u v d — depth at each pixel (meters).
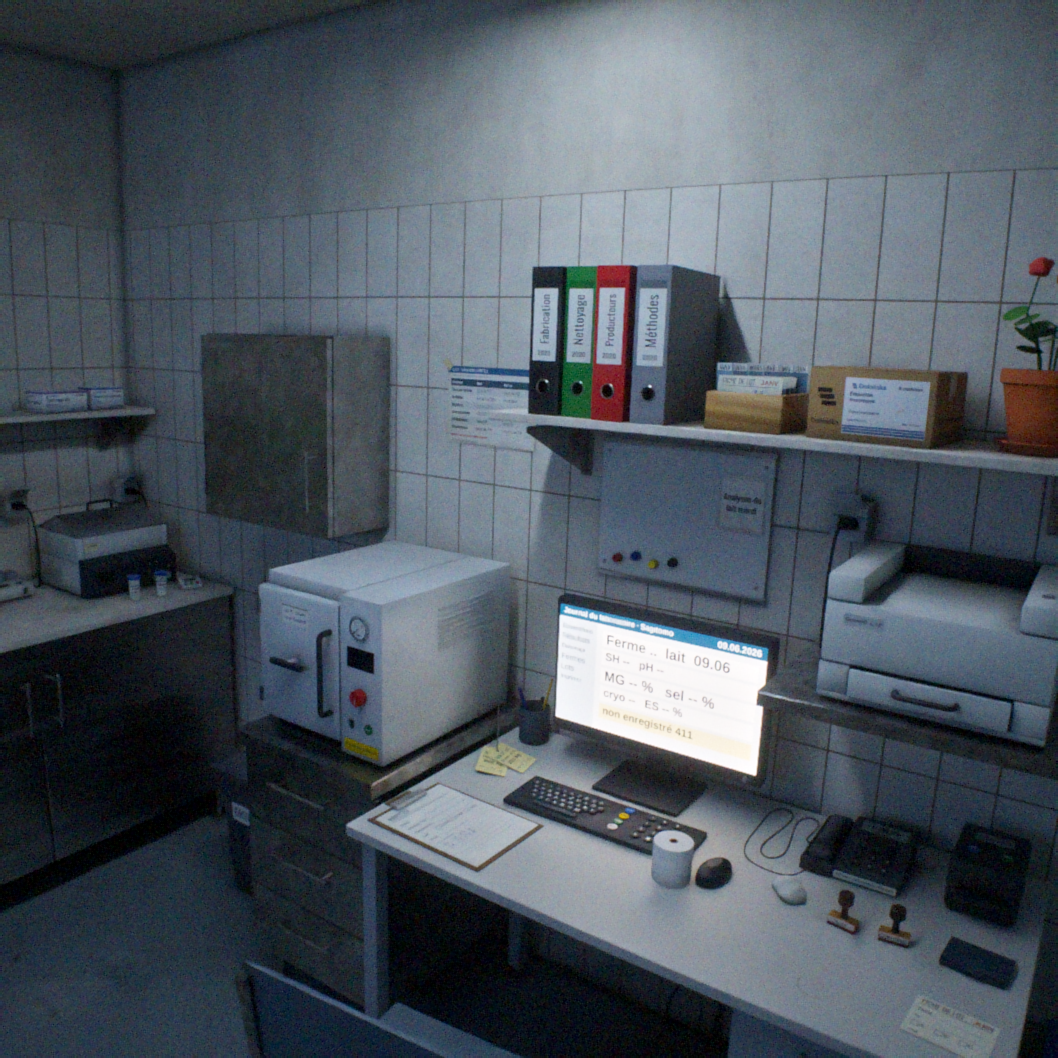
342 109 2.577
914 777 1.936
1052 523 1.711
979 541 1.795
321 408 2.451
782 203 1.917
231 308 2.976
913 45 1.723
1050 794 1.783
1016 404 1.541
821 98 1.838
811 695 1.649
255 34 2.734
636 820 1.958
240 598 3.173
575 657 2.172
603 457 2.247
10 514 3.012
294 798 2.133
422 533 2.640
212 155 2.924
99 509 3.115
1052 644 1.399
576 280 1.895
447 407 2.518
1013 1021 1.383
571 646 2.174
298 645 2.171
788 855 1.859
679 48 1.991
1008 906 1.604
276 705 2.255
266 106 2.751
